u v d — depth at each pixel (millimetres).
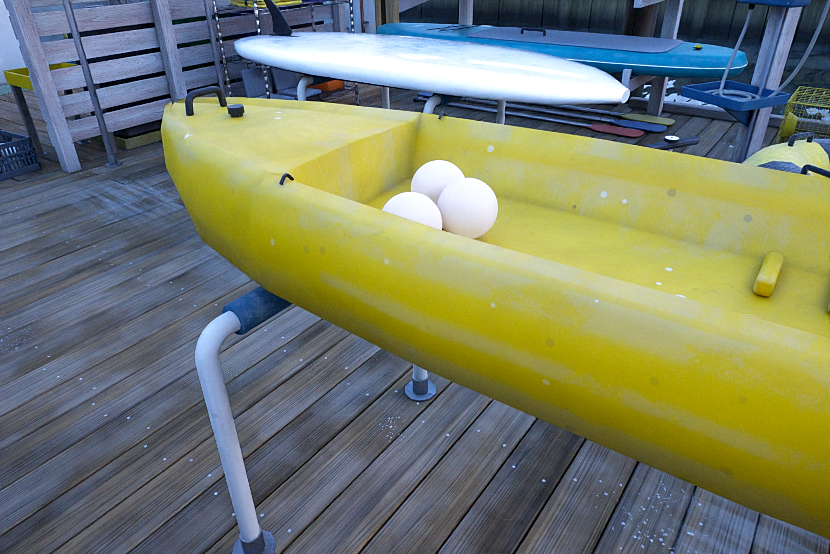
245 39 3232
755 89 3185
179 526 1399
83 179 3445
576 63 2551
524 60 2534
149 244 2693
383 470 1535
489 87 2260
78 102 3531
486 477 1511
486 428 1660
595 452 1578
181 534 1380
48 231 2830
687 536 1354
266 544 1346
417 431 1654
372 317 798
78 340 2055
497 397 731
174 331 2095
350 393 1796
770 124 4128
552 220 1033
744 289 830
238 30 4283
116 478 1526
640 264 898
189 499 1466
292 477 1520
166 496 1475
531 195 1093
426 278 707
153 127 4018
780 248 880
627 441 639
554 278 639
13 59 5783
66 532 1389
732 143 3829
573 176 1050
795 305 793
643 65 3626
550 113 4500
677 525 1381
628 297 601
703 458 588
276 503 1451
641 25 4534
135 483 1511
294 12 4649
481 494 1469
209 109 1285
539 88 2224
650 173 980
